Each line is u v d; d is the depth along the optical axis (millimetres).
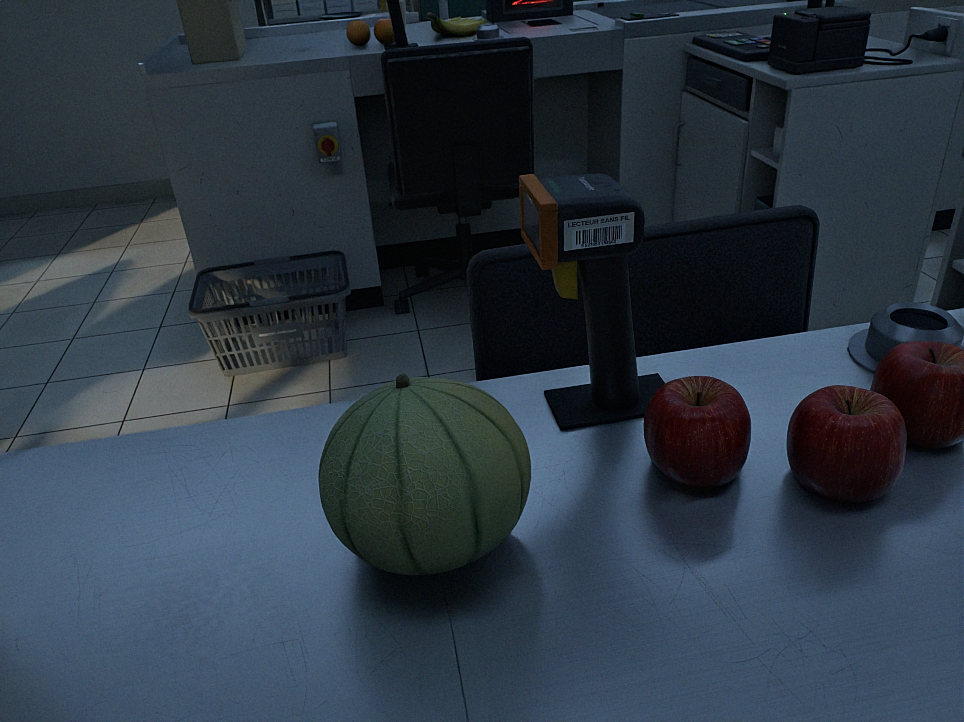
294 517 548
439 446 430
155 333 2704
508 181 2343
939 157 2092
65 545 539
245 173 2412
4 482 606
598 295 576
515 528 524
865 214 2141
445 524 427
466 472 430
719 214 2377
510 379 687
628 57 2440
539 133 2888
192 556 521
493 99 2192
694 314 914
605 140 2728
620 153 2598
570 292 577
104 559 524
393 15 2306
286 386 2342
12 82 3682
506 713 405
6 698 434
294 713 414
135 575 509
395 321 2664
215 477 594
